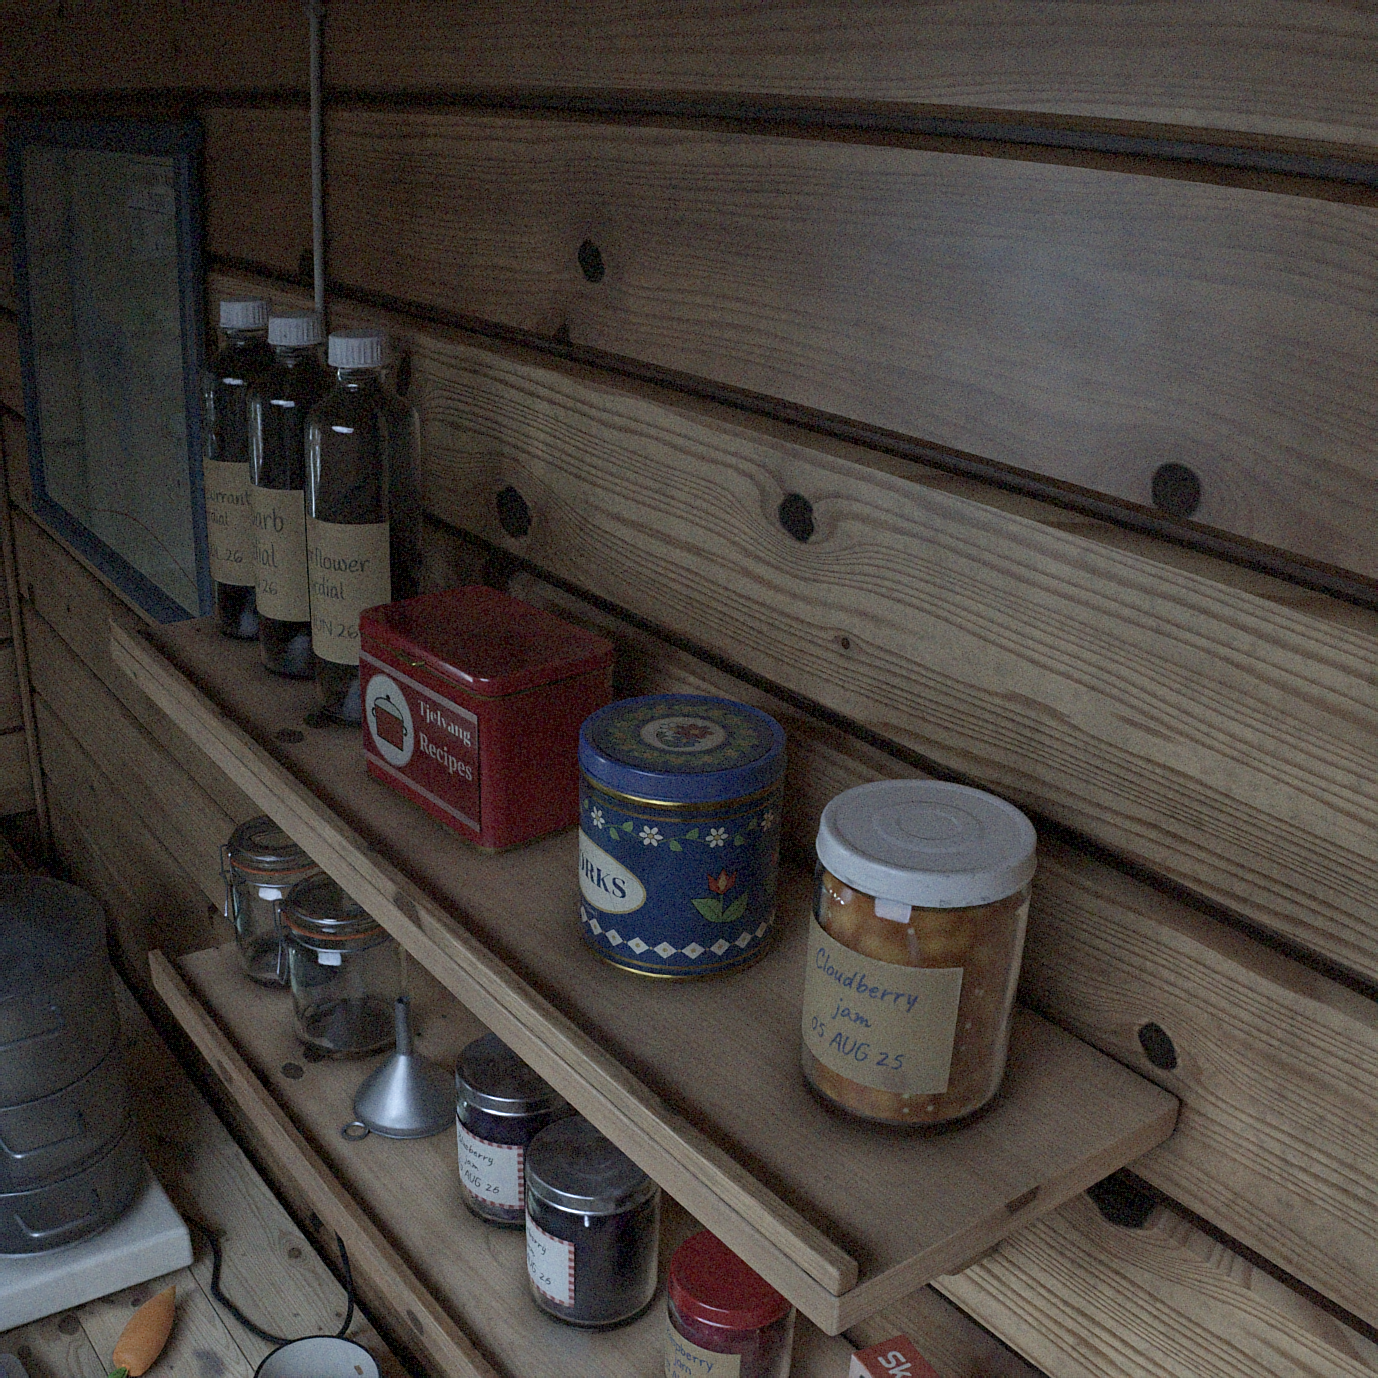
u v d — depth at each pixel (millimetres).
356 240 1059
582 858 694
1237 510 538
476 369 956
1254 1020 574
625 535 858
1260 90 491
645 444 825
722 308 751
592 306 840
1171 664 576
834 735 755
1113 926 625
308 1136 985
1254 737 550
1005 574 636
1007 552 633
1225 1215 601
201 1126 1753
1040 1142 580
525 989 651
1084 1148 577
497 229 905
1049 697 630
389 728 833
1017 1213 554
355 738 914
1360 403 489
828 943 572
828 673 741
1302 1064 558
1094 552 595
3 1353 1394
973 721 668
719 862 663
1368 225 471
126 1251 1464
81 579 1850
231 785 1513
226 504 1022
